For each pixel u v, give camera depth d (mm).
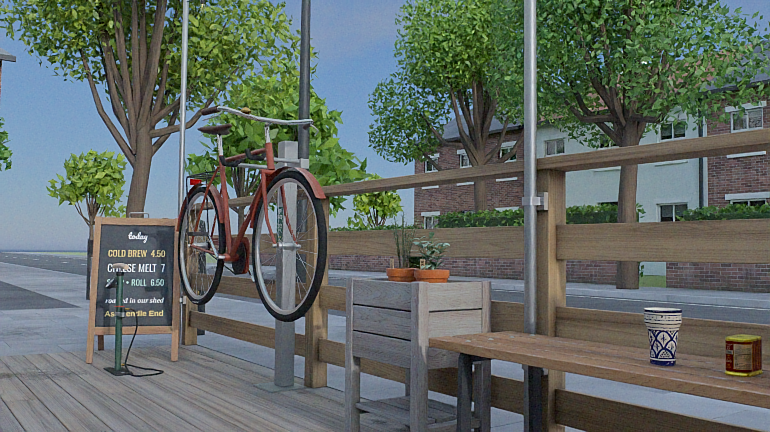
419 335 2359
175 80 11433
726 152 1949
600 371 1663
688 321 2000
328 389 3633
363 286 2642
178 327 4988
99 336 4856
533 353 1865
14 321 6663
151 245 4658
